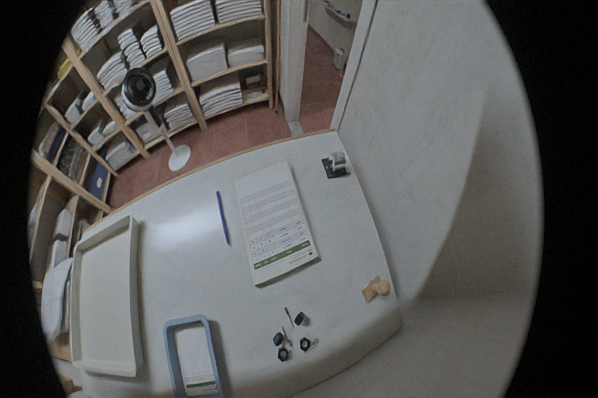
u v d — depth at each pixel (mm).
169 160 1528
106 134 1035
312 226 403
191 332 304
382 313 336
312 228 401
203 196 420
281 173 429
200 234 386
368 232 402
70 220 715
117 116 970
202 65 1147
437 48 184
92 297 284
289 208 398
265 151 472
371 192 591
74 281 261
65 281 426
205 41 1258
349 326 328
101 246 344
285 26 1009
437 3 135
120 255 344
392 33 281
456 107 192
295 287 356
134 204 405
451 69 173
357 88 511
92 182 1065
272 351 309
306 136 498
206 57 1105
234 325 323
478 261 190
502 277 129
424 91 259
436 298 318
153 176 1478
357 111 554
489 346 87
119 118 998
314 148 482
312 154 474
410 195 392
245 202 400
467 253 220
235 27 1268
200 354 290
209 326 318
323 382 287
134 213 395
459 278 243
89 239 314
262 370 294
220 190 427
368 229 405
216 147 1598
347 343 316
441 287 302
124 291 312
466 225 219
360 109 532
